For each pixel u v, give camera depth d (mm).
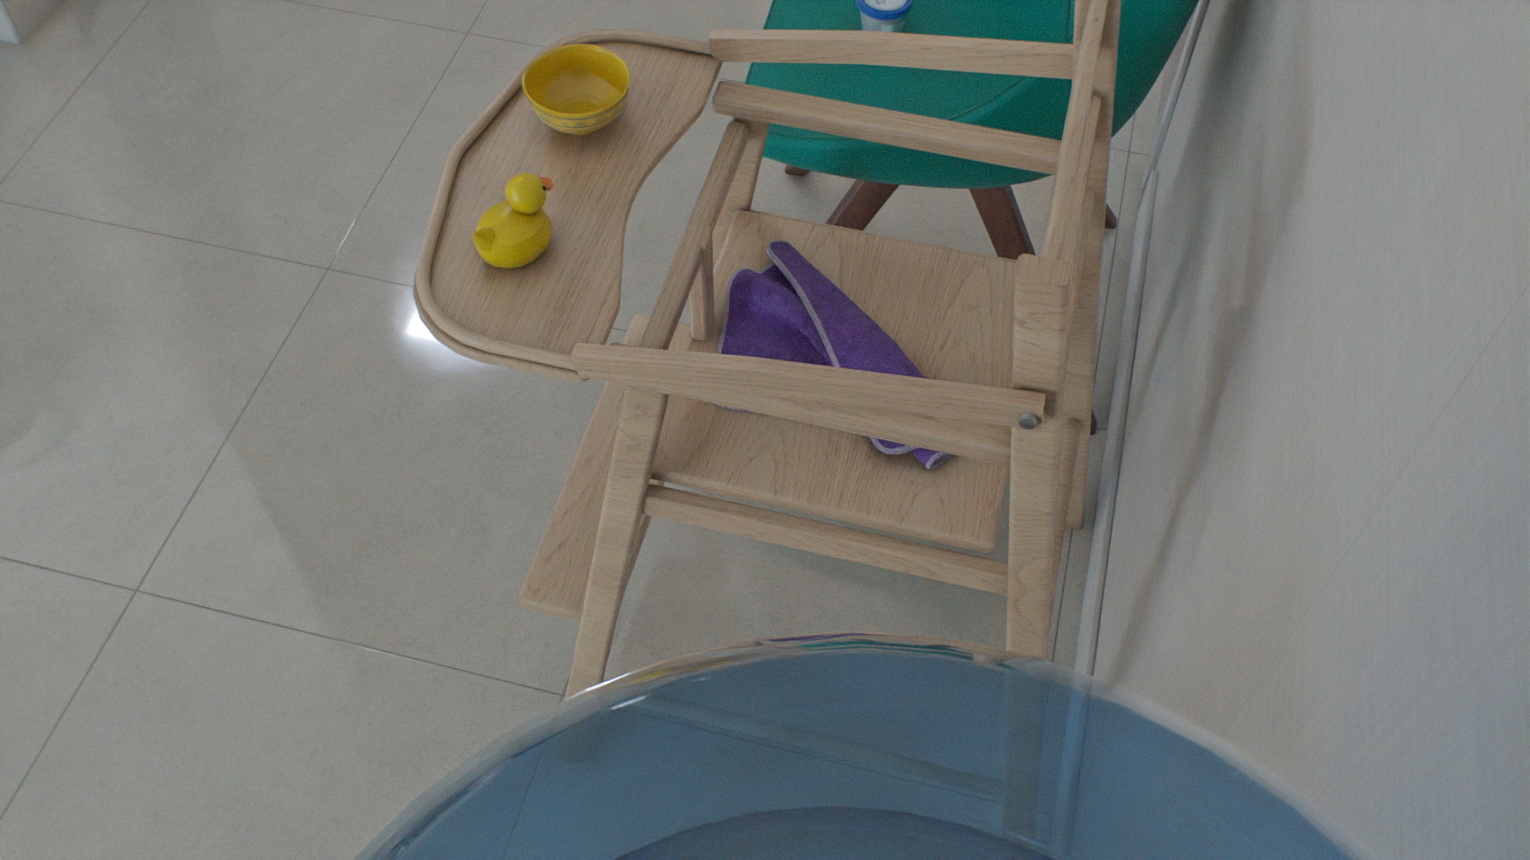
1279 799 790
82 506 1948
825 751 1564
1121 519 1752
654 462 1319
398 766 1730
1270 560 931
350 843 1673
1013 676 1348
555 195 1277
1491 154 667
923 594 1878
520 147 1314
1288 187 1143
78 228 2257
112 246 2235
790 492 1301
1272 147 1255
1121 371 2014
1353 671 707
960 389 1058
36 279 2192
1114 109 1586
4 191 2304
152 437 2017
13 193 2302
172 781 1716
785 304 1387
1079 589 1885
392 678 1799
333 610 1856
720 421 1348
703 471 1314
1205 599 1119
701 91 1362
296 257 2225
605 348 1135
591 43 1403
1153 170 2217
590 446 1644
